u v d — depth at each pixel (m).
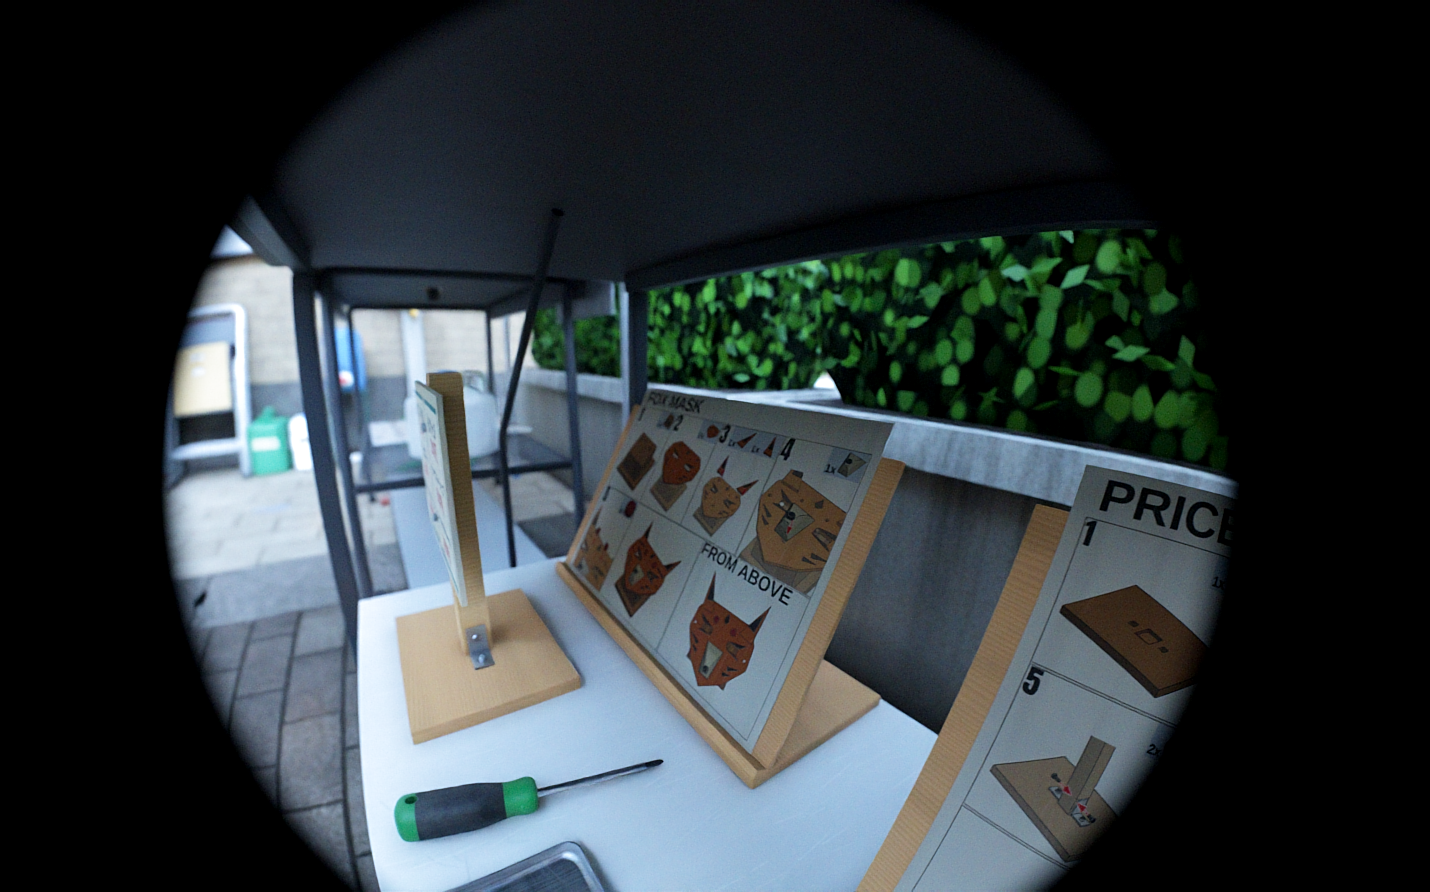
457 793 0.305
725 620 0.444
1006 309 0.581
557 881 0.275
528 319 0.504
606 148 0.284
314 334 0.529
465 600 0.369
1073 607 0.232
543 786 0.350
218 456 2.045
